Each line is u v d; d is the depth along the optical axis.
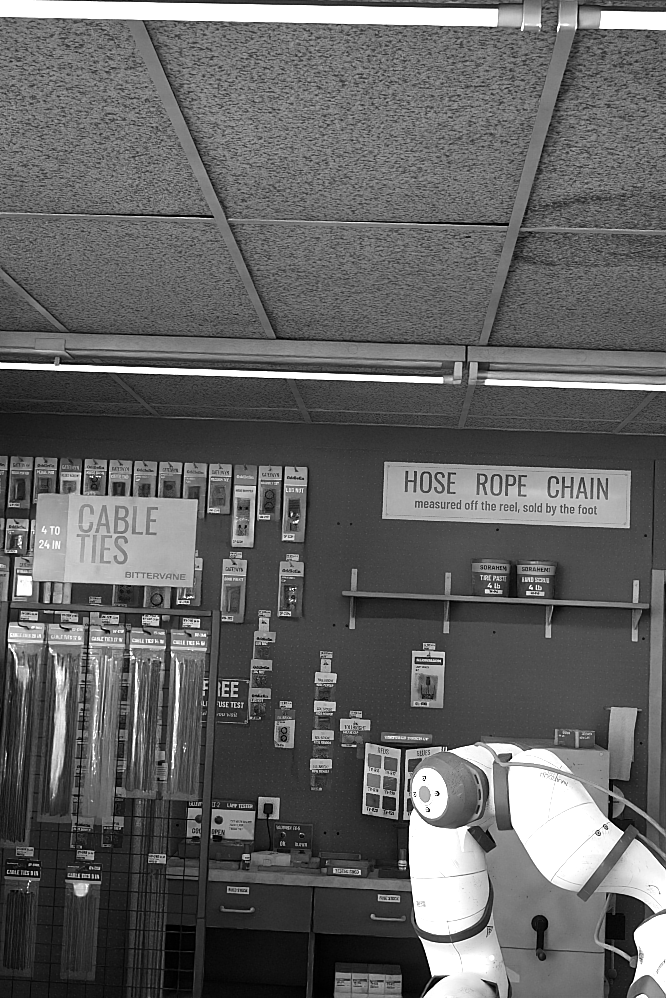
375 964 5.258
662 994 1.668
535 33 1.986
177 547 3.956
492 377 4.065
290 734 5.552
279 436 5.684
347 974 5.107
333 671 5.579
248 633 5.612
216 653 3.912
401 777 5.462
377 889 5.044
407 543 5.614
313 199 2.788
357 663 5.578
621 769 5.427
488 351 4.058
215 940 5.483
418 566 5.603
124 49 2.105
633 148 2.422
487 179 2.630
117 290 3.597
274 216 2.916
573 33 1.972
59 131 2.465
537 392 4.796
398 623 5.585
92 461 5.689
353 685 5.570
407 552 5.611
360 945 5.453
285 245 3.123
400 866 5.112
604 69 2.102
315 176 2.643
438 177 2.624
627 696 5.510
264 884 5.074
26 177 2.729
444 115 2.306
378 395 4.976
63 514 3.983
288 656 5.595
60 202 2.888
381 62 2.102
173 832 5.550
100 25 2.023
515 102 2.244
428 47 2.043
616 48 2.028
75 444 5.725
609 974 5.147
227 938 5.482
